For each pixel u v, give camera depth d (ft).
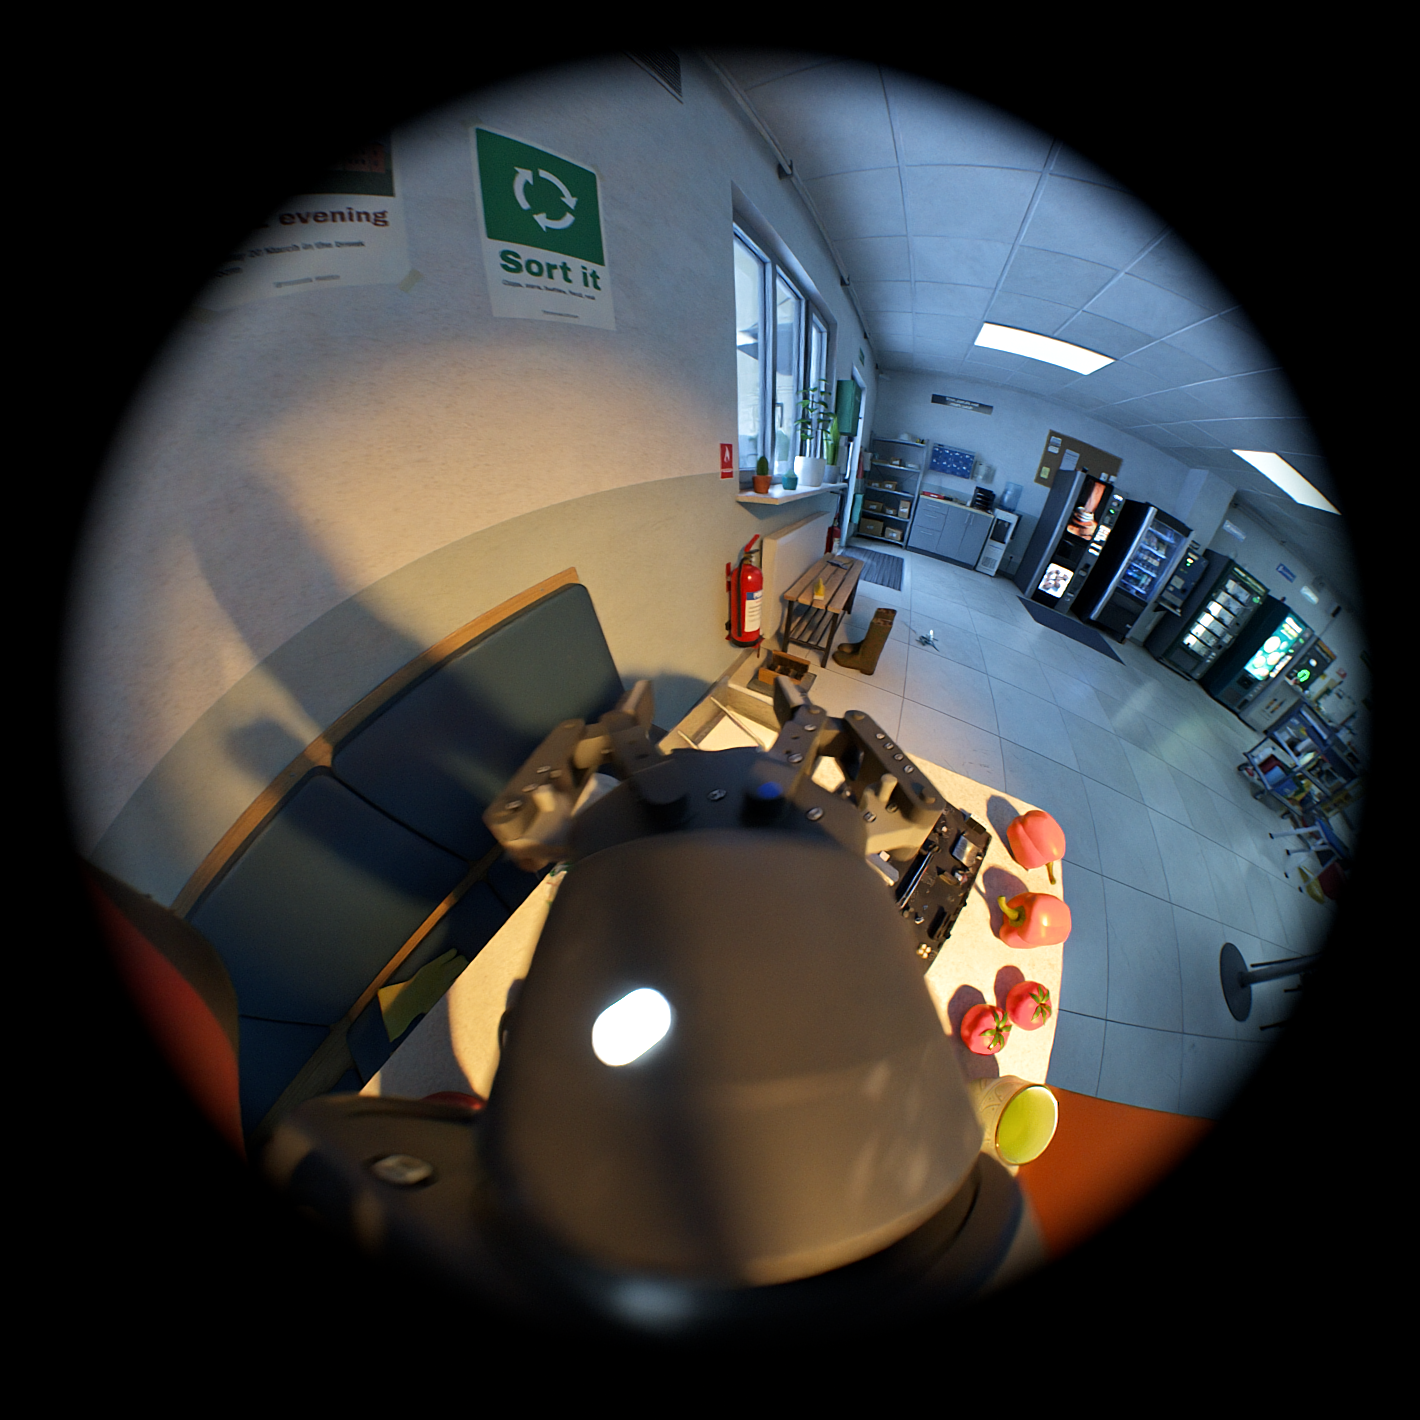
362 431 0.561
